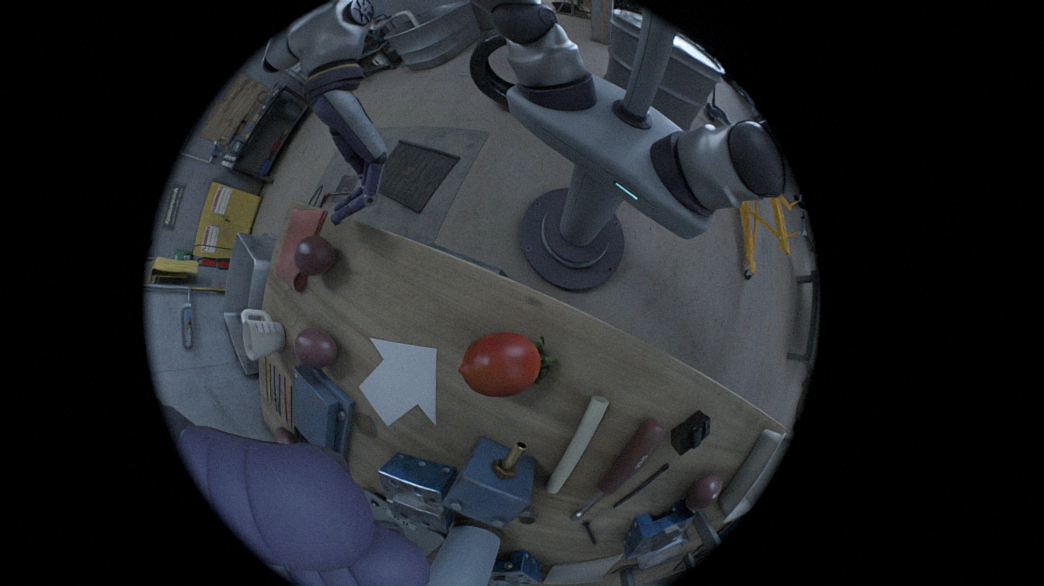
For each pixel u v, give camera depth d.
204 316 0.453
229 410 0.298
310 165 1.644
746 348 0.701
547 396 0.210
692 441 0.136
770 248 0.577
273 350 0.287
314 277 0.294
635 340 0.190
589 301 1.026
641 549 0.108
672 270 0.905
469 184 1.182
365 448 0.268
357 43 0.071
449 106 1.238
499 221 1.138
